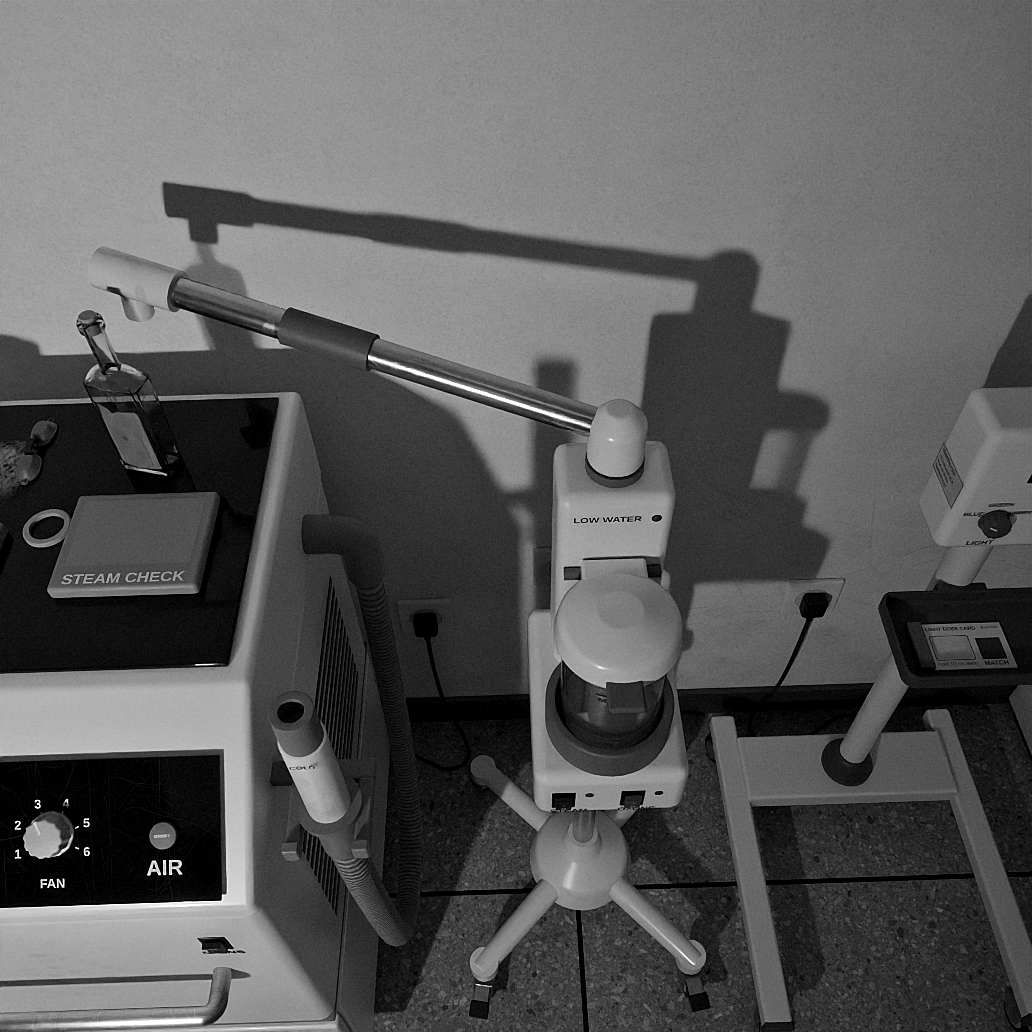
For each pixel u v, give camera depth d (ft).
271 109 2.816
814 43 2.711
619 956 4.860
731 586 4.777
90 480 3.002
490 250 3.214
